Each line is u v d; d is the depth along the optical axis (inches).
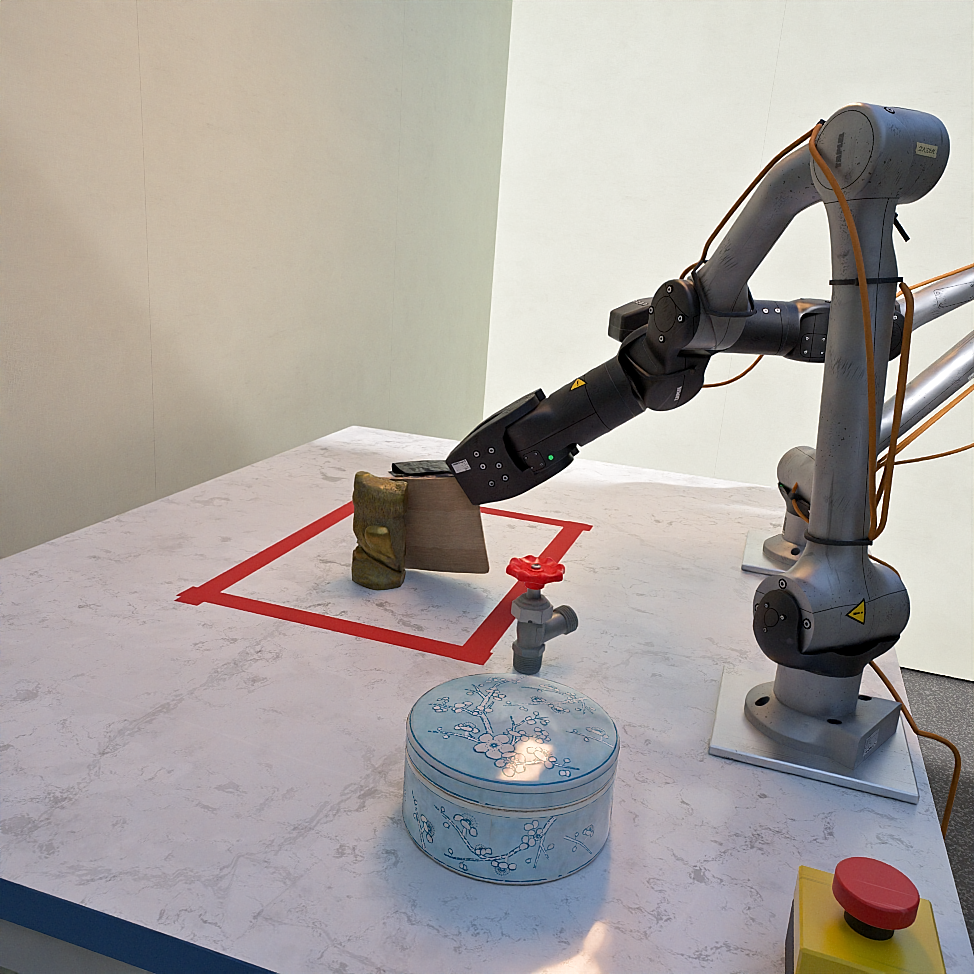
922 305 42.38
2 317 44.89
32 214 45.70
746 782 26.79
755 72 101.73
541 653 32.23
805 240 104.12
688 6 102.34
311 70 68.25
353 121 75.54
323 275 74.56
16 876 21.11
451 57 93.19
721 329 32.77
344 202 76.11
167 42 53.11
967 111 96.31
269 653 32.48
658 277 110.31
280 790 24.81
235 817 23.59
